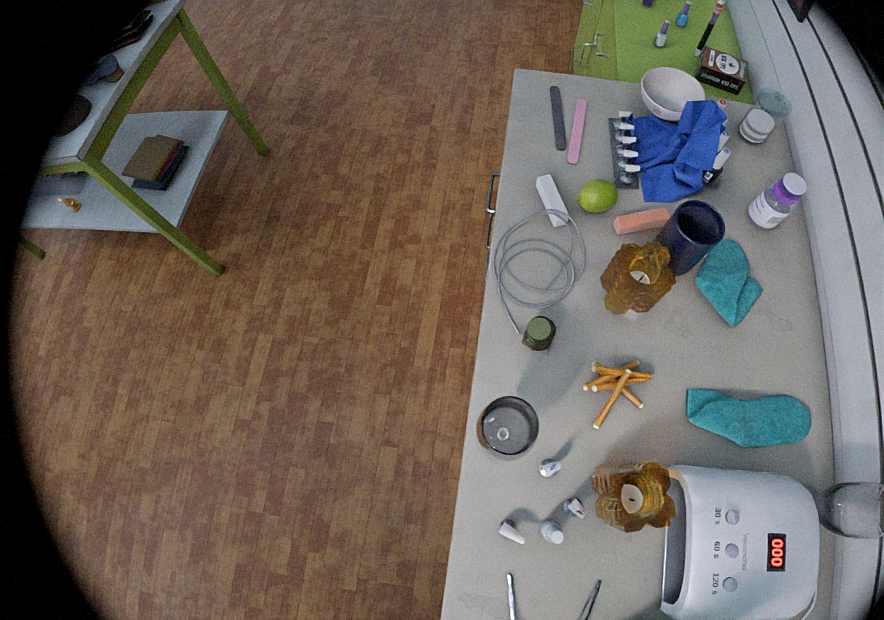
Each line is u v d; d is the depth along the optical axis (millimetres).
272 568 1344
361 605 1315
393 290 1657
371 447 1473
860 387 565
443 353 1579
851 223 610
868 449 531
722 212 729
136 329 1604
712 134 696
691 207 623
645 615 535
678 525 564
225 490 1420
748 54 949
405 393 1532
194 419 1496
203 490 1418
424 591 1331
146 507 1393
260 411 1508
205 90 2014
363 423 1498
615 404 624
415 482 1438
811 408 621
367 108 1948
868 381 551
